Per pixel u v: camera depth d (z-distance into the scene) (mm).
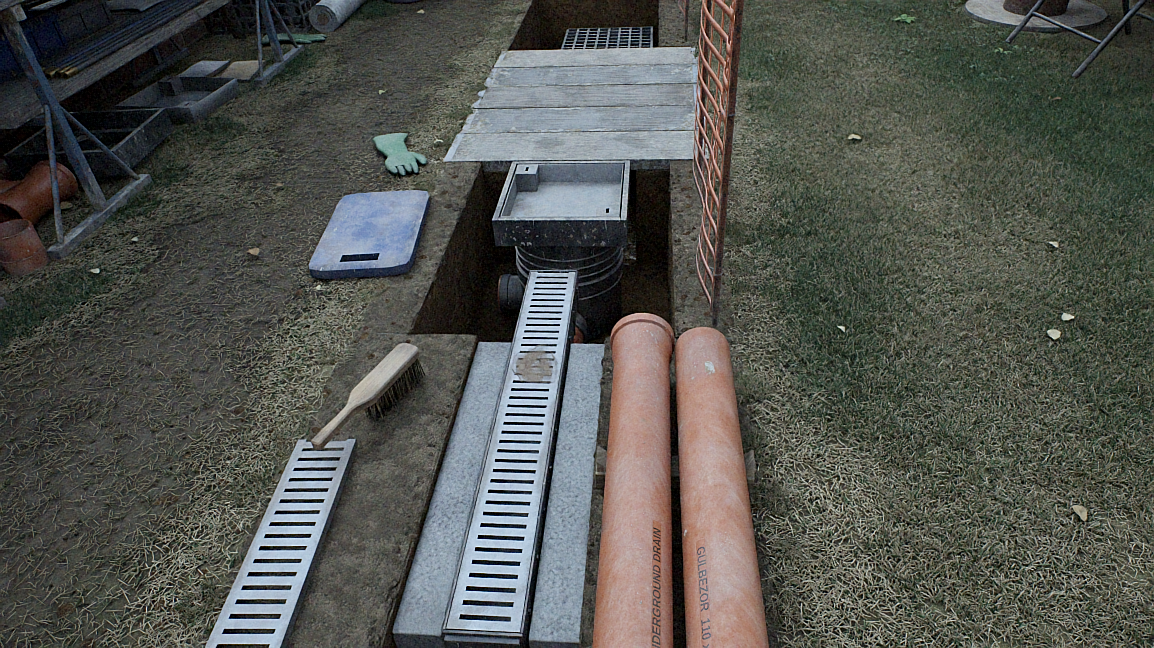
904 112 2607
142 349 1748
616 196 2241
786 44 3228
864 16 3515
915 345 1620
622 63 3171
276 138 2715
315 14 3713
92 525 1341
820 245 1948
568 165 2296
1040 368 1530
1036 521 1232
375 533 1294
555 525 1313
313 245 2091
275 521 1299
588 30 4292
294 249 2080
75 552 1296
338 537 1291
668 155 2433
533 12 4124
